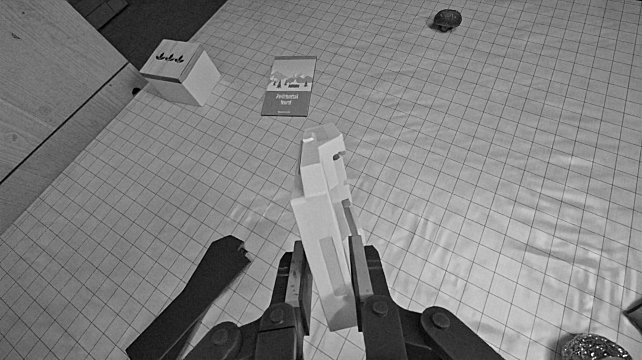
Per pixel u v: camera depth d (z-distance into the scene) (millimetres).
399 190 459
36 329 433
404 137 501
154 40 2025
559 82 512
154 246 469
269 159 516
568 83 509
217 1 2141
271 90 581
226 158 528
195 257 452
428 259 408
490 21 599
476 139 483
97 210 513
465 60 561
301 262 112
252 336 88
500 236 410
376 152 495
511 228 413
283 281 109
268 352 78
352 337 377
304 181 93
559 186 431
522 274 386
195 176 519
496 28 588
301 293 97
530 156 458
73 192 537
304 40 644
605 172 432
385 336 79
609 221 401
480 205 433
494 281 386
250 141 538
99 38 572
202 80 573
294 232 450
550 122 480
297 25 669
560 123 477
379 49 603
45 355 415
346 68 590
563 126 474
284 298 101
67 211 520
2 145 511
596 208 411
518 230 411
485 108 507
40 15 483
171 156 546
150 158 550
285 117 553
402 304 387
